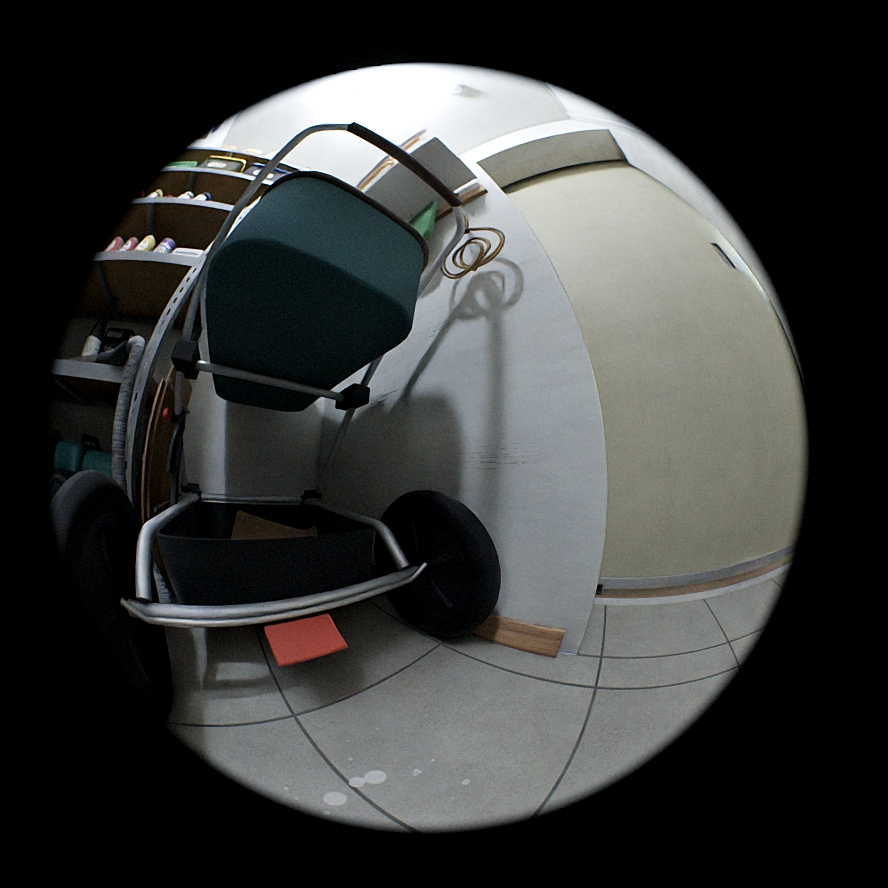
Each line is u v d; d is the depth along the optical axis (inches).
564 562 10.96
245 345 12.24
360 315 11.52
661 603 8.63
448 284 20.31
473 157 19.56
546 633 10.11
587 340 19.35
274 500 25.04
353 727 4.22
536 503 12.93
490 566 11.51
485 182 17.24
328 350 15.11
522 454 14.00
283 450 32.66
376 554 18.25
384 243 9.68
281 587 9.29
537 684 6.81
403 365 23.62
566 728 2.74
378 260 9.46
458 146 19.63
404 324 12.67
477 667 9.52
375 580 11.95
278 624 6.37
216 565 6.72
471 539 12.32
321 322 11.69
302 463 35.14
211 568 6.45
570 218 17.78
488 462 15.69
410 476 20.96
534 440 13.51
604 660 6.51
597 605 13.26
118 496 2.68
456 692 7.39
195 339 19.06
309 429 36.61
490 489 15.33
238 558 7.76
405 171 16.88
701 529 8.61
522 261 14.29
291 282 7.87
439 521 14.22
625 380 16.43
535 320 13.73
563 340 12.29
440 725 4.88
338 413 33.72
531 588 12.02
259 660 6.95
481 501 15.70
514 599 12.63
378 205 8.63
